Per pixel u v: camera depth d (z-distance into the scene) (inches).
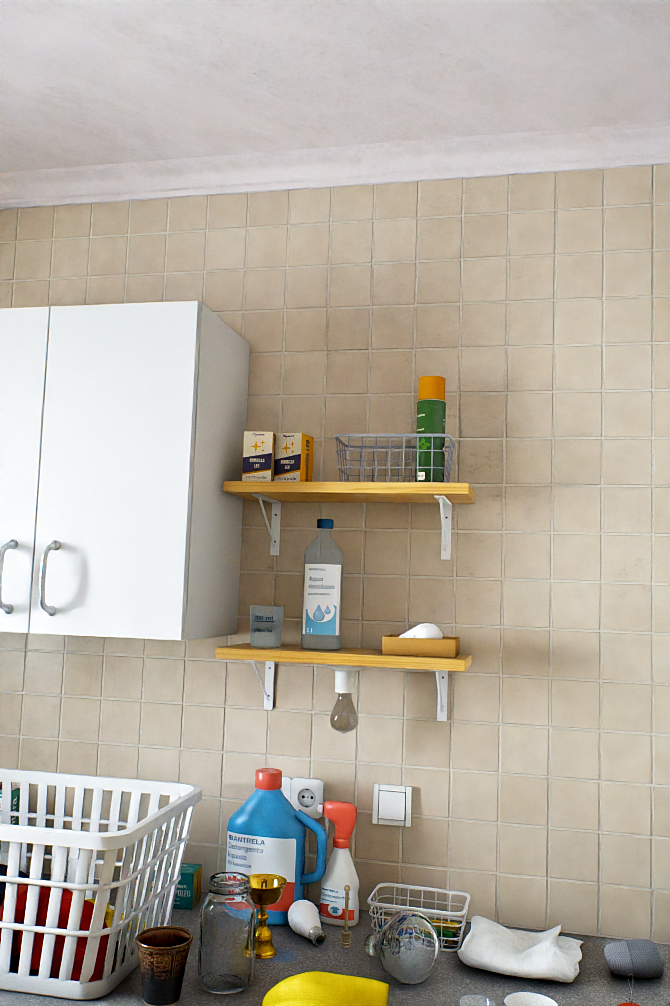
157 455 67.55
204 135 76.81
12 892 56.28
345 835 70.47
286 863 69.43
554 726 71.58
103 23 61.92
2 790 72.54
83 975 55.49
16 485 69.91
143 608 66.60
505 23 60.43
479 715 72.89
